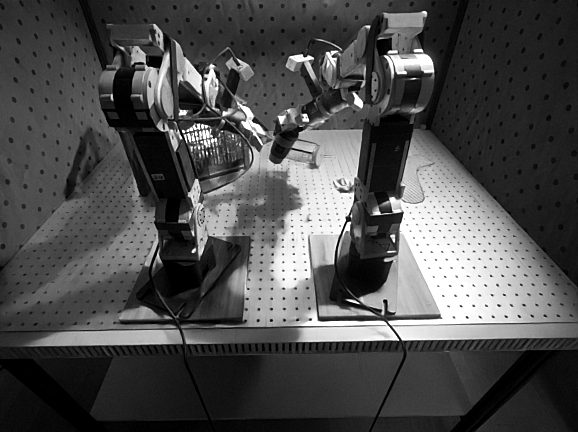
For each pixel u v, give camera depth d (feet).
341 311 1.963
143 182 2.957
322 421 3.867
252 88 3.897
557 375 4.268
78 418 2.946
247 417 3.239
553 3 2.289
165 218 1.834
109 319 1.980
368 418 3.887
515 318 1.954
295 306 2.041
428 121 4.124
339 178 3.272
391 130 1.641
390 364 3.654
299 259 2.370
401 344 1.807
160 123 1.416
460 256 2.376
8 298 2.116
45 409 4.007
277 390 3.443
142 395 3.418
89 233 2.631
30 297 2.121
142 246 2.500
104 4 3.339
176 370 3.627
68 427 3.846
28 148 2.584
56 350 1.893
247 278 2.230
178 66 1.524
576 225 2.138
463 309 2.009
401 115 1.627
